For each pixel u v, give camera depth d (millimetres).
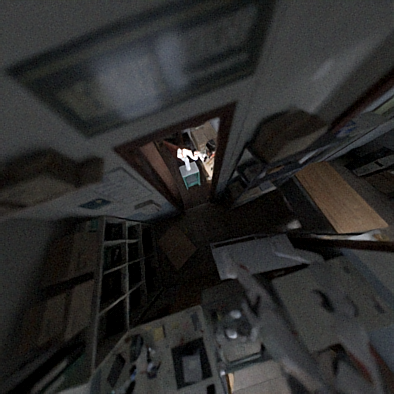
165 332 1071
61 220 1131
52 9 265
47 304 728
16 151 492
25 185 463
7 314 702
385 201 1986
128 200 1190
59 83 357
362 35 519
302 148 807
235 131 804
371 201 2024
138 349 1004
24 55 304
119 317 1130
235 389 1399
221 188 1843
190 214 2539
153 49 356
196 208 2578
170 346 1024
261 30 394
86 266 972
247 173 1150
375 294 943
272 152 767
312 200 1419
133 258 1745
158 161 1380
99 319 1099
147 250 2033
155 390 927
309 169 1586
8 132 429
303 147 797
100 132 520
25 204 576
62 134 490
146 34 328
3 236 786
